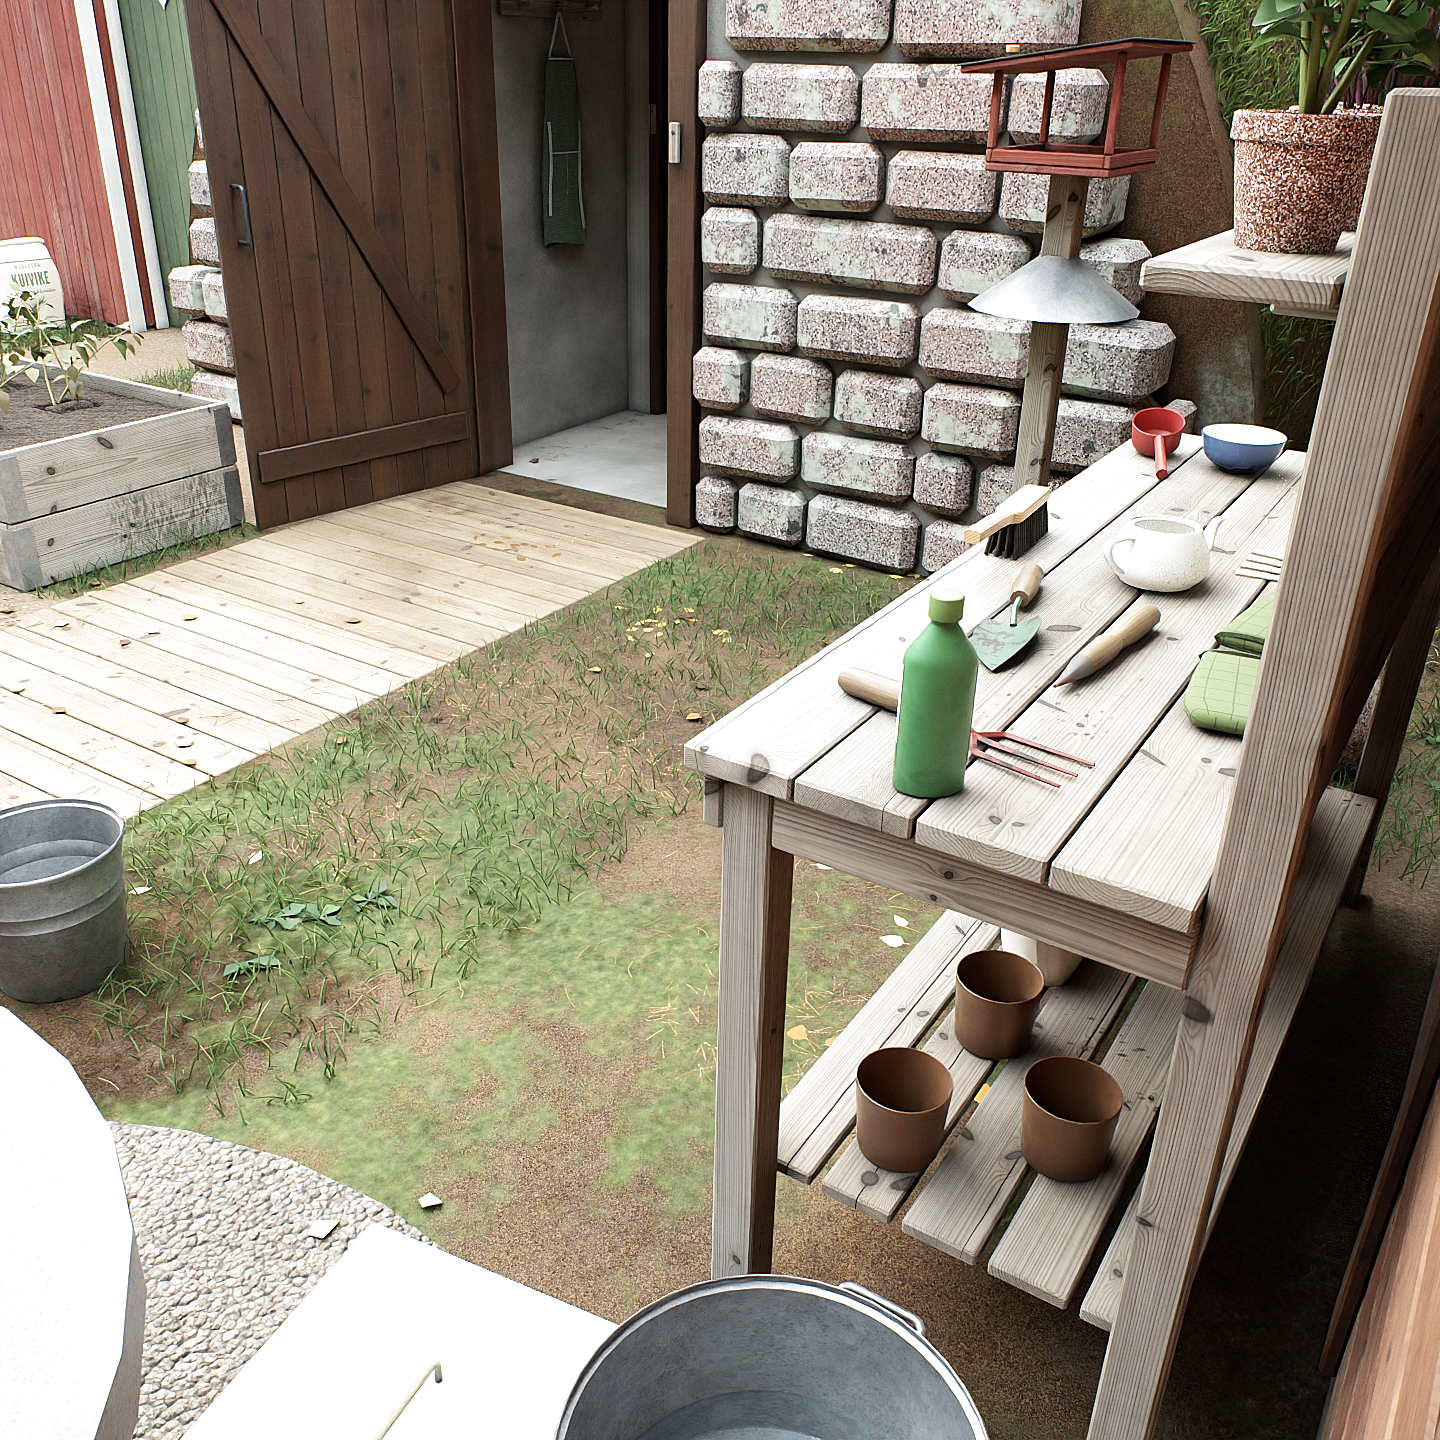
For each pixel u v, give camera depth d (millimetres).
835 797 1274
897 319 3845
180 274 5504
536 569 4179
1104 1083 1657
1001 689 1487
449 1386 1569
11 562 3886
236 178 3994
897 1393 1465
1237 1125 1721
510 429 5161
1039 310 2975
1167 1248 1296
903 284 3834
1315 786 1060
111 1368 939
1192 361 3709
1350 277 905
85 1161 1111
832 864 1346
